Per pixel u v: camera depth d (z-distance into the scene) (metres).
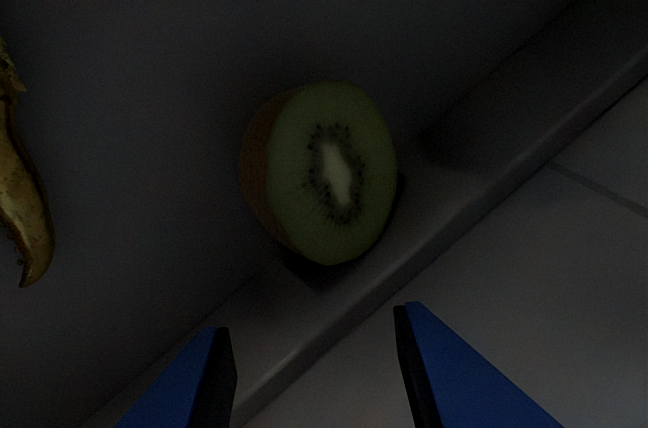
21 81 0.178
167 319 0.239
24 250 0.193
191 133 0.214
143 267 0.227
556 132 0.207
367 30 0.223
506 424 0.073
